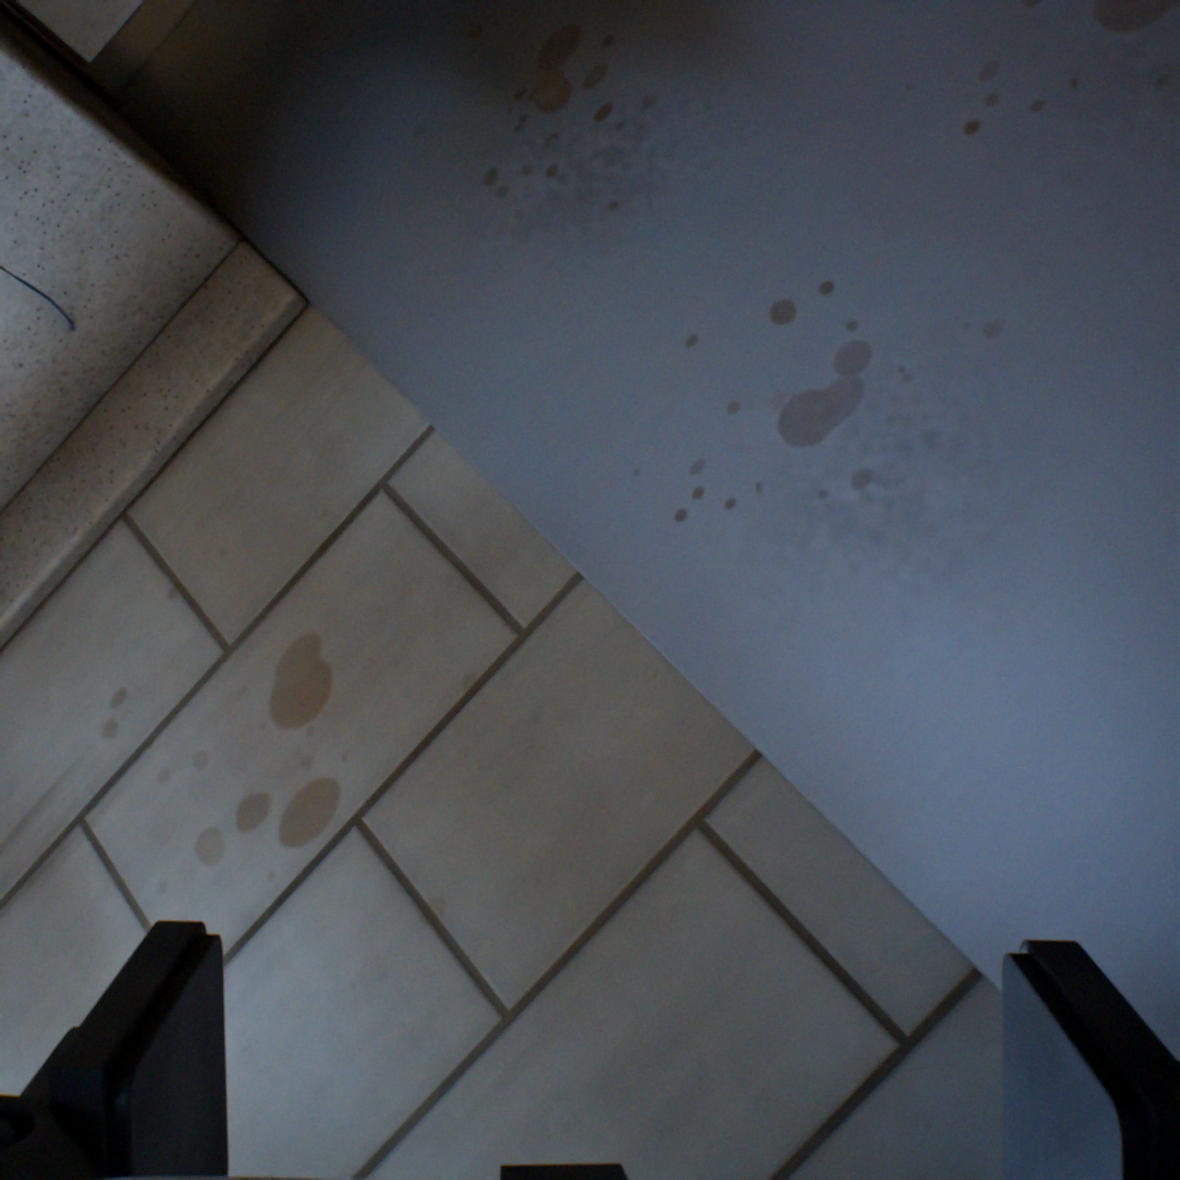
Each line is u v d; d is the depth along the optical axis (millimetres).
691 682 593
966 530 564
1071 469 554
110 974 670
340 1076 604
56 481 772
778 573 591
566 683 618
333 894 633
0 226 684
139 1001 155
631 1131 546
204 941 174
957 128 621
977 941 515
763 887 554
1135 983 490
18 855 715
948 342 592
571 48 727
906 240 614
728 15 692
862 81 649
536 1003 578
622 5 722
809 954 539
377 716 652
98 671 731
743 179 659
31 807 722
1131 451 547
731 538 605
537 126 721
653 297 660
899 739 549
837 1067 523
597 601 624
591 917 580
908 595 565
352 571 684
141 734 707
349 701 661
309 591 691
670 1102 544
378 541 683
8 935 702
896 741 550
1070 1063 145
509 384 678
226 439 744
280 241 771
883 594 570
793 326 624
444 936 604
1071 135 598
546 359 674
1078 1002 150
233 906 653
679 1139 538
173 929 175
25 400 751
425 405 695
